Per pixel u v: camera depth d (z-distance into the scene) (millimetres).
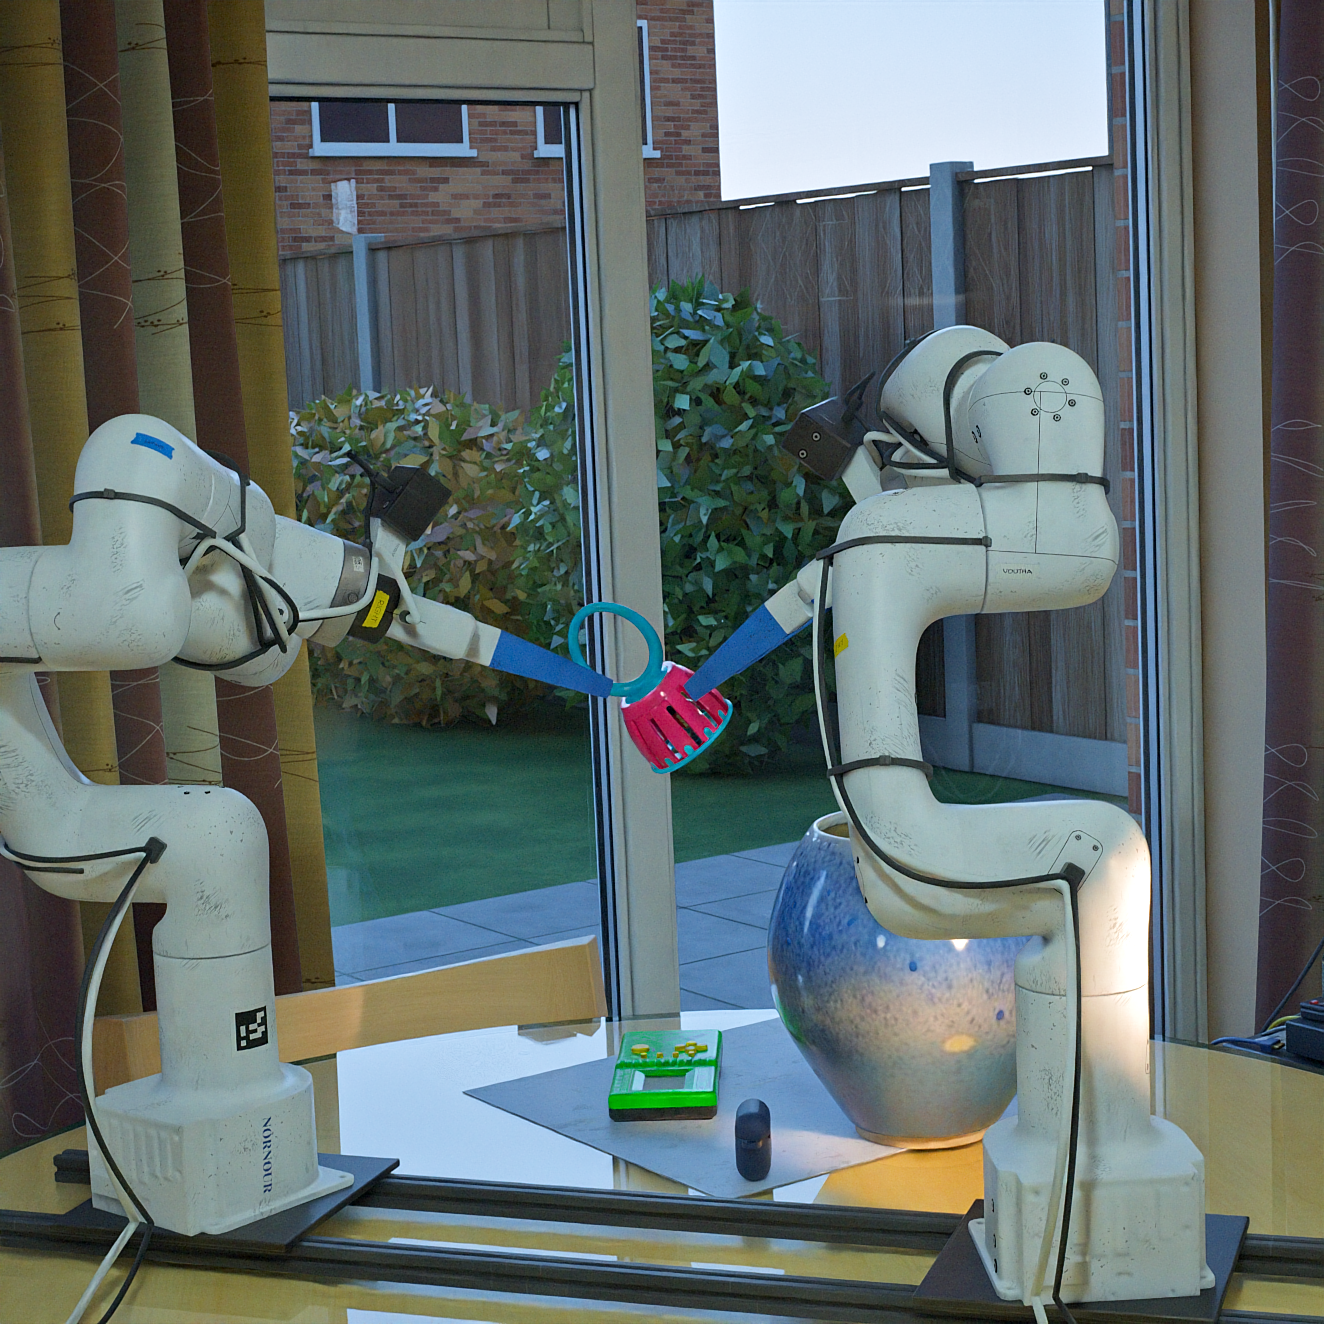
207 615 1711
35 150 2343
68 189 2359
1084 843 1498
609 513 3158
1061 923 1504
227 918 1698
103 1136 1612
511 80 3012
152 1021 2219
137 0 2392
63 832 1709
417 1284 1656
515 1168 1884
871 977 1790
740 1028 2213
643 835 3209
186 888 1693
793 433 1826
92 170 2387
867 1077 1826
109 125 2368
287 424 2520
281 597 1683
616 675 3180
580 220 3110
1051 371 1553
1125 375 3823
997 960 1790
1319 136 3442
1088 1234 1482
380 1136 1976
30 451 2344
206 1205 1677
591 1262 1607
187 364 2426
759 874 6504
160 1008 1722
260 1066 1724
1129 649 3879
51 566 1588
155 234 2416
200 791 1713
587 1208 1737
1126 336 3812
